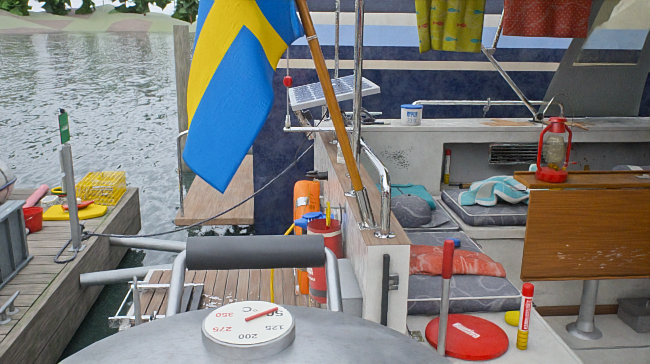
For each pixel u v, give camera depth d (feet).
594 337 8.190
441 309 4.922
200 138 4.353
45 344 9.056
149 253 14.834
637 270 7.837
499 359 5.074
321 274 5.812
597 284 8.116
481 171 10.545
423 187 9.192
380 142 9.566
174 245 12.344
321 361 0.903
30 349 8.501
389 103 12.467
